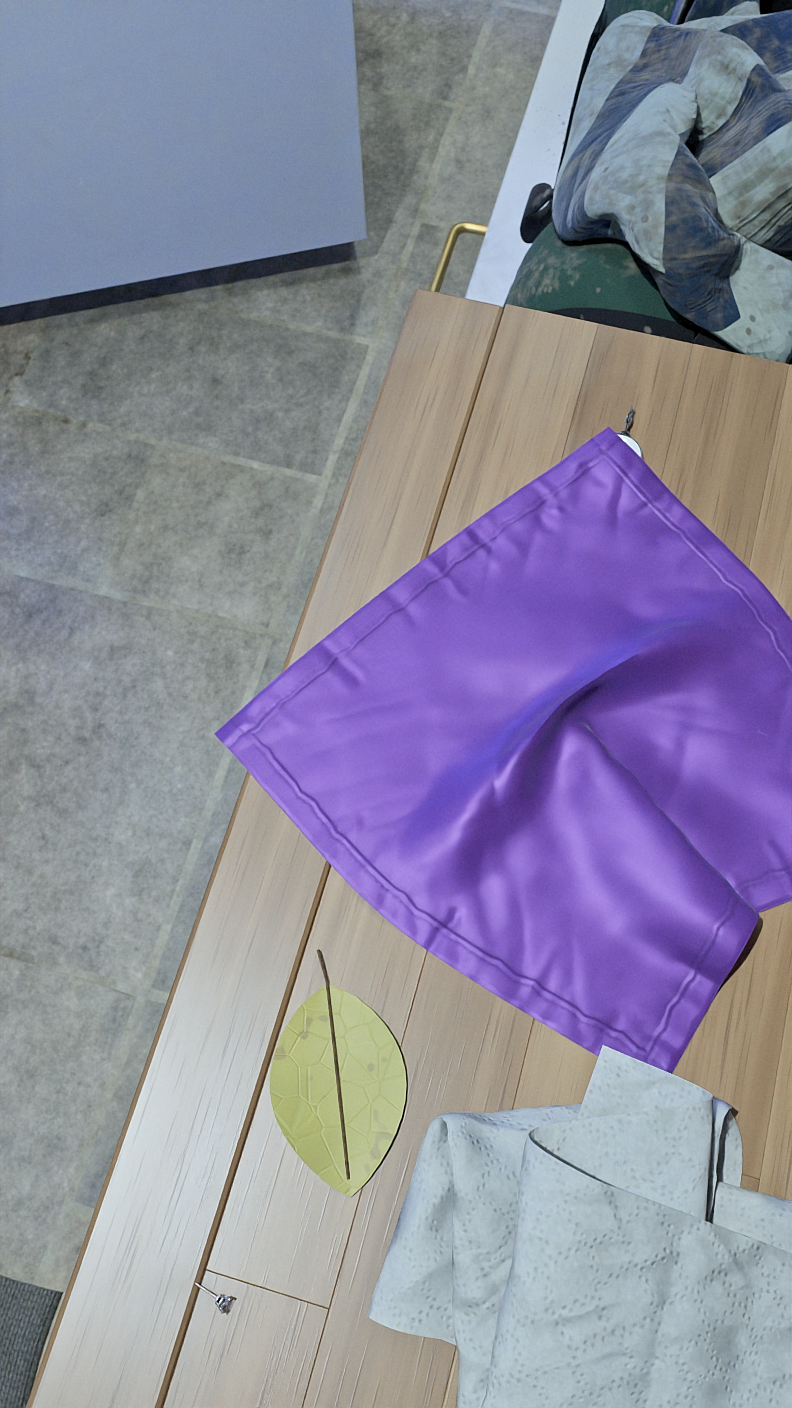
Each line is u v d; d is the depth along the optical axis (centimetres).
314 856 46.2
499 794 45.7
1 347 166.5
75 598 151.7
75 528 155.5
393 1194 41.6
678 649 48.0
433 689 48.6
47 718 145.7
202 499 156.9
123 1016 132.3
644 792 45.8
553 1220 37.5
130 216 151.8
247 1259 41.0
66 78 132.6
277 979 44.5
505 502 51.8
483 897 45.4
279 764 47.5
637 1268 37.7
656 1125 39.8
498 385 54.2
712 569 50.4
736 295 76.5
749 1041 43.4
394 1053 43.2
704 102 79.6
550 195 89.7
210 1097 42.9
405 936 45.0
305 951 44.8
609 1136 40.1
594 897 45.2
